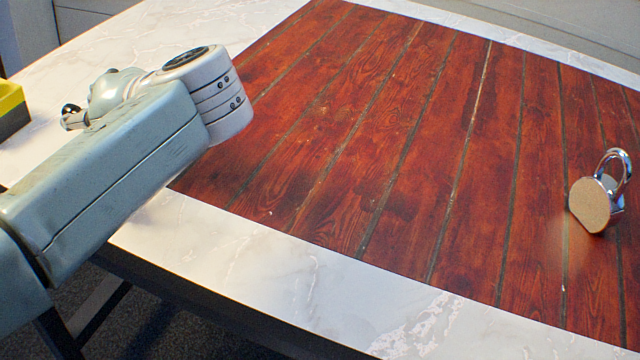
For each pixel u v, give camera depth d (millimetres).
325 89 646
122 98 413
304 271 414
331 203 480
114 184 288
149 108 312
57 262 251
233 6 853
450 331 378
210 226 443
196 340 1154
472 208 492
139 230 430
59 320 817
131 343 1122
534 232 472
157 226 436
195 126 344
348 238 446
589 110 689
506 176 539
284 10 854
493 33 878
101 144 282
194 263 409
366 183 507
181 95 333
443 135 589
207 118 361
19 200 241
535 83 733
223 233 438
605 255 454
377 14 878
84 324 909
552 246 459
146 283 457
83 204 269
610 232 481
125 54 686
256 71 668
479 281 419
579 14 889
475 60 769
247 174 501
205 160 512
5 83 509
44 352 1059
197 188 478
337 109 611
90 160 274
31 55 1390
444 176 528
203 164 507
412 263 430
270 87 638
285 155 531
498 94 687
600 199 456
